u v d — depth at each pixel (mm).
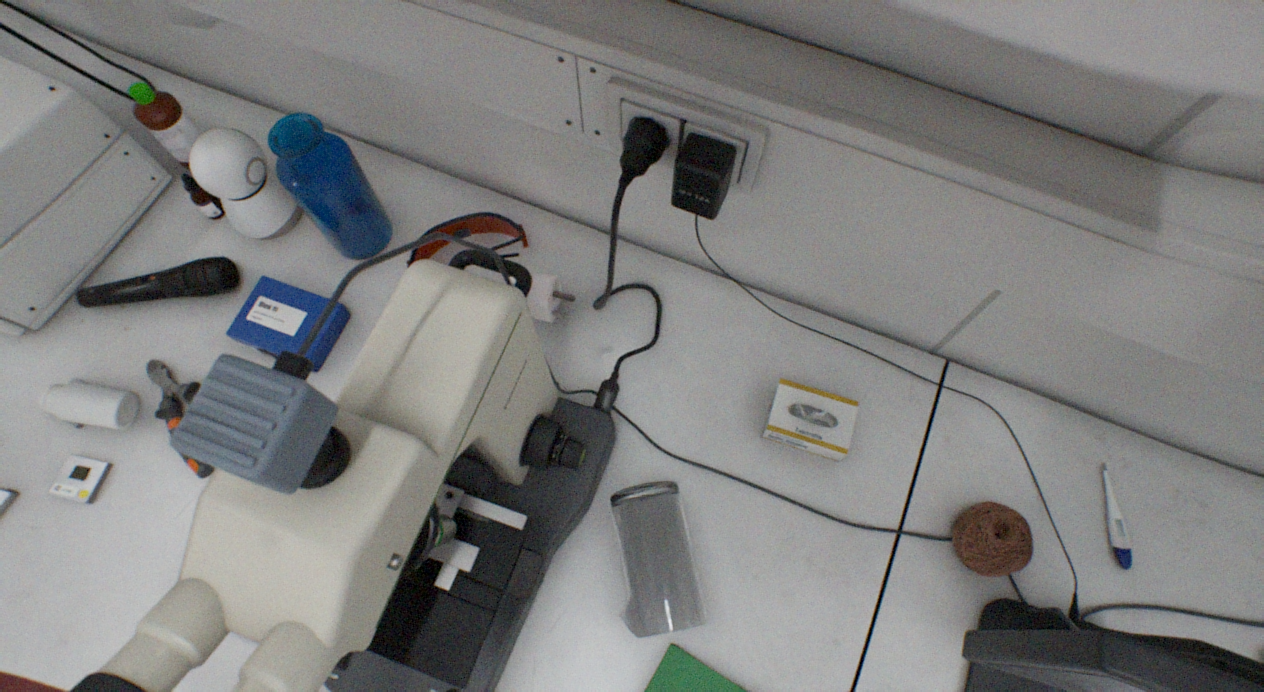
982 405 843
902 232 581
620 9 550
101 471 803
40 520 792
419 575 575
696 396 848
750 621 751
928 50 503
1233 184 486
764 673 731
